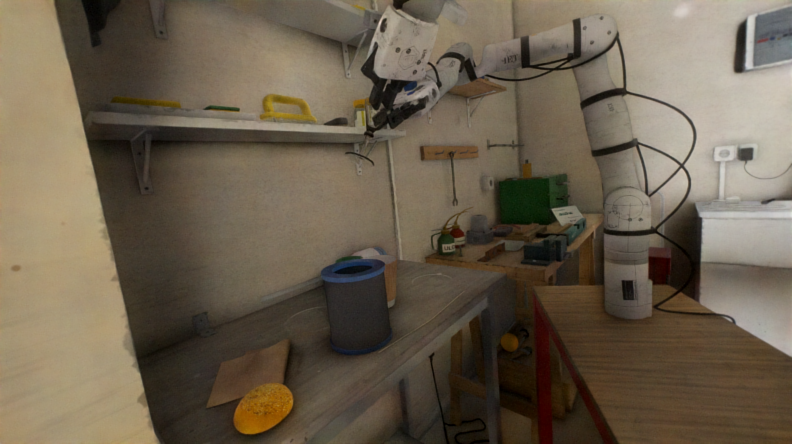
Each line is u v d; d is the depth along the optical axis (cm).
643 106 173.9
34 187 23.4
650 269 159.7
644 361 63.3
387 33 49.0
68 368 24.8
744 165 149.0
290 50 89.1
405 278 95.2
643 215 75.1
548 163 210.3
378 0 115.0
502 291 204.1
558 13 192.3
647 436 46.7
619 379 59.0
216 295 75.6
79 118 25.1
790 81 140.1
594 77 80.1
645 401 53.2
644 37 168.8
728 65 151.1
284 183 88.4
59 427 24.5
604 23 72.7
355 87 107.4
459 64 81.1
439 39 145.1
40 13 23.4
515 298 221.4
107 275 26.5
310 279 95.3
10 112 22.5
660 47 165.5
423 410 140.4
